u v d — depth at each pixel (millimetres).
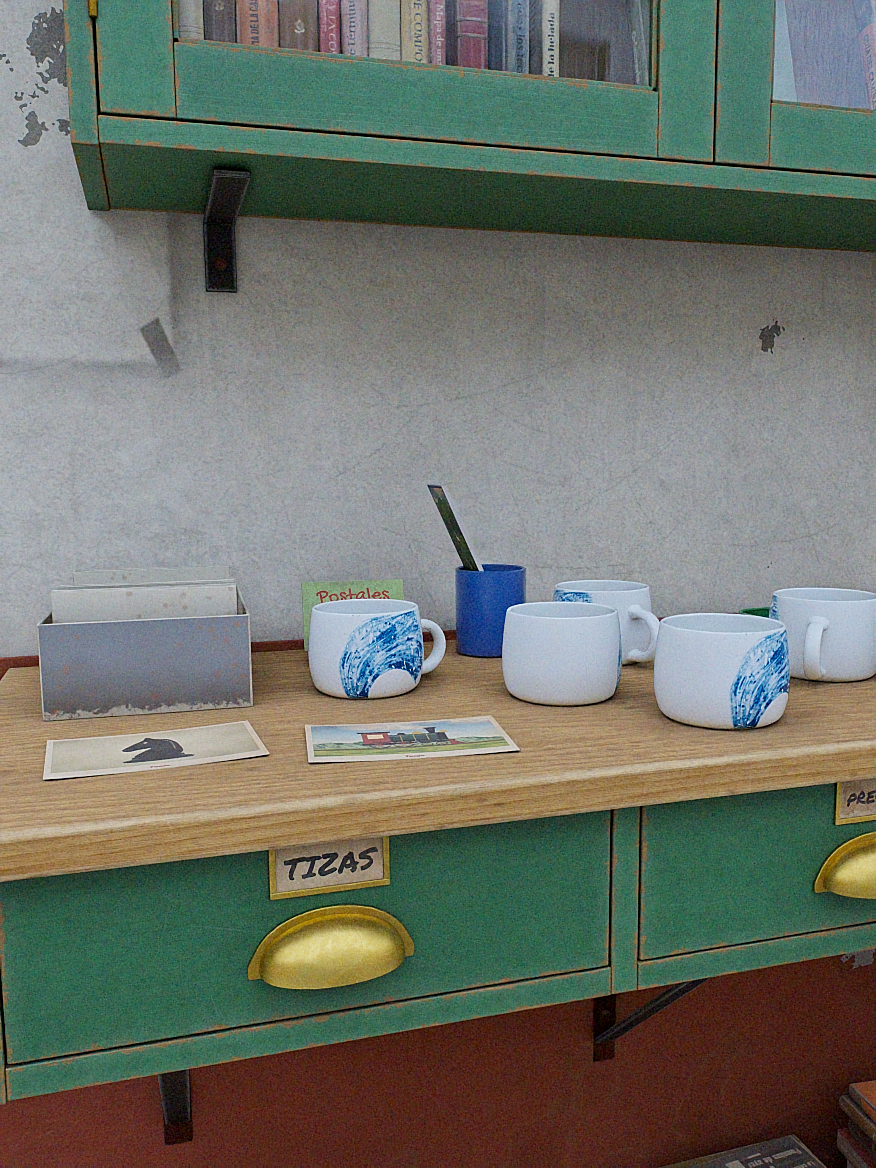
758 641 709
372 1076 1139
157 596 797
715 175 898
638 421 1135
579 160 860
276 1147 1116
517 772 630
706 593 1189
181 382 990
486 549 1103
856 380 1210
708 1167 1174
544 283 1083
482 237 1057
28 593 975
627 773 638
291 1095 1113
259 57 777
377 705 807
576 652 782
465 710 788
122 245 959
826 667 864
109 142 755
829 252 1177
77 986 581
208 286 981
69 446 968
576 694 789
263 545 1033
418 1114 1161
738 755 663
